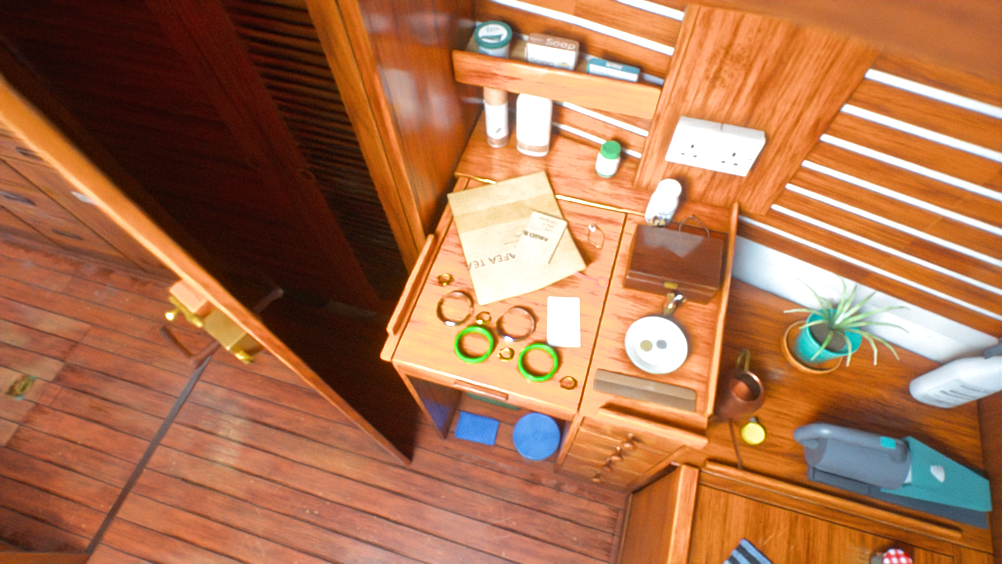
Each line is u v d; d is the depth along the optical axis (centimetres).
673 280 92.4
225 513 152.4
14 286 189.4
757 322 118.2
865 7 24.8
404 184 91.3
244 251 142.8
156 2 70.6
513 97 114.8
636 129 106.7
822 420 107.7
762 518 99.2
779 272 119.4
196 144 101.3
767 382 111.6
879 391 110.3
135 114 97.6
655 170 104.0
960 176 81.6
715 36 77.0
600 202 108.6
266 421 164.9
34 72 94.8
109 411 167.2
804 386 111.1
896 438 97.9
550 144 116.3
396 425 163.7
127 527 151.0
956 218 88.2
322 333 178.9
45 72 94.1
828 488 101.5
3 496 155.5
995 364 93.3
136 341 178.5
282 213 115.4
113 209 42.5
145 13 73.9
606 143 107.0
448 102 99.2
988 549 96.1
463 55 93.1
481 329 93.6
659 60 91.0
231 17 69.8
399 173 88.9
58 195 147.9
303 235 121.5
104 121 103.0
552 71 90.7
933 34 24.3
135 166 116.6
